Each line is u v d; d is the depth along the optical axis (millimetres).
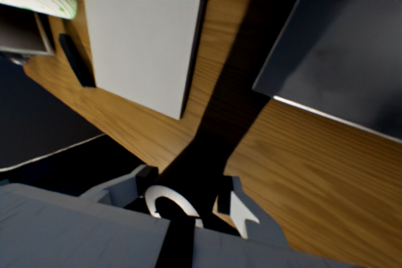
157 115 154
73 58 178
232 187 71
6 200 54
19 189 62
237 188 70
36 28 183
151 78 130
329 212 102
